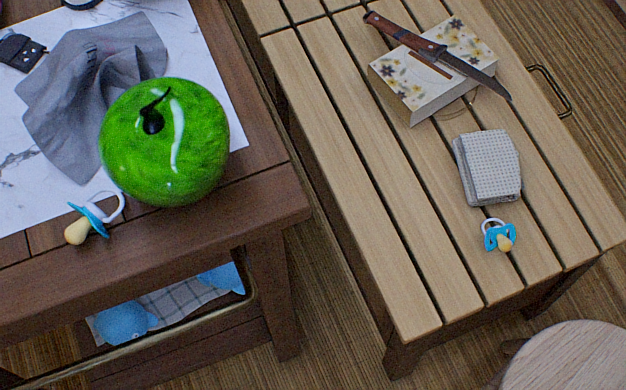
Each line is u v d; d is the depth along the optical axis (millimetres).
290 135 1346
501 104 1048
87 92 691
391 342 1128
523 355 875
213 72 711
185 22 742
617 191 1458
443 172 995
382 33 1118
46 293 605
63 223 636
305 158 1289
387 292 915
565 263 932
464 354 1303
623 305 1342
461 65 1013
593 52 1628
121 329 1053
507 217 963
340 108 1046
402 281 922
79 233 605
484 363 1296
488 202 964
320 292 1362
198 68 713
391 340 1121
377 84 1043
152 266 618
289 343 1191
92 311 746
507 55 1090
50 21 746
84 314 744
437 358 1301
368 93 1057
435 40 1050
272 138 676
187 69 713
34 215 639
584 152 1501
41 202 645
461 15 1128
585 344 881
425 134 1024
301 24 1131
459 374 1286
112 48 671
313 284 1370
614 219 960
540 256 936
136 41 693
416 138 1021
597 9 1692
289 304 989
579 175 992
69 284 609
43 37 736
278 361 1301
